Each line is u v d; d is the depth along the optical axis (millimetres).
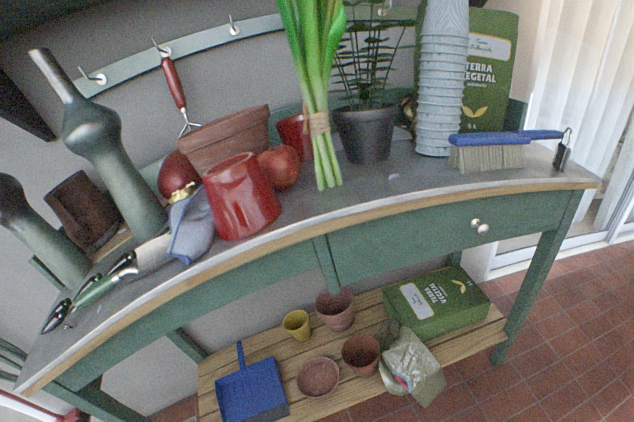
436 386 943
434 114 346
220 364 882
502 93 440
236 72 306
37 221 151
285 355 913
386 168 382
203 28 189
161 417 967
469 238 484
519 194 437
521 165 409
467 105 449
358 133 336
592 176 441
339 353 923
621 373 1172
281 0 100
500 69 382
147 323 285
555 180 408
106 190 310
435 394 957
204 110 337
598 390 1123
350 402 832
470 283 974
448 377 1146
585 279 1520
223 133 236
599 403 1089
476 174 377
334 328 940
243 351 865
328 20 150
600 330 1309
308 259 371
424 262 1139
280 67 347
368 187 341
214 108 348
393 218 379
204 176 213
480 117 485
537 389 1124
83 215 247
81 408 272
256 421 776
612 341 1274
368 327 998
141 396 855
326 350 928
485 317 1007
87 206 248
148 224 296
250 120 251
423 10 257
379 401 1081
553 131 384
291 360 903
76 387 246
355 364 894
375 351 874
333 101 471
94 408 296
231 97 350
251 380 852
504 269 1517
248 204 256
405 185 345
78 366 231
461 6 182
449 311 899
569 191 477
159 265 261
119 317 227
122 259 254
